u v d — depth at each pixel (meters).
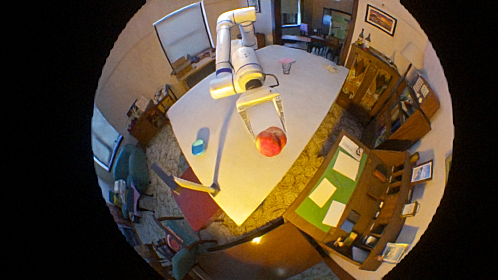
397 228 0.171
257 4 1.381
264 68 1.103
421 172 0.220
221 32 0.446
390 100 0.939
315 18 3.595
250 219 1.113
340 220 0.492
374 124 1.237
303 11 2.925
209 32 1.754
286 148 0.634
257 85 0.339
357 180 0.615
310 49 2.905
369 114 1.407
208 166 0.589
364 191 0.563
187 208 0.662
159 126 1.771
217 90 0.462
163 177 0.206
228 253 0.571
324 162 0.712
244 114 0.337
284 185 1.333
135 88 0.998
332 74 1.038
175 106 0.910
